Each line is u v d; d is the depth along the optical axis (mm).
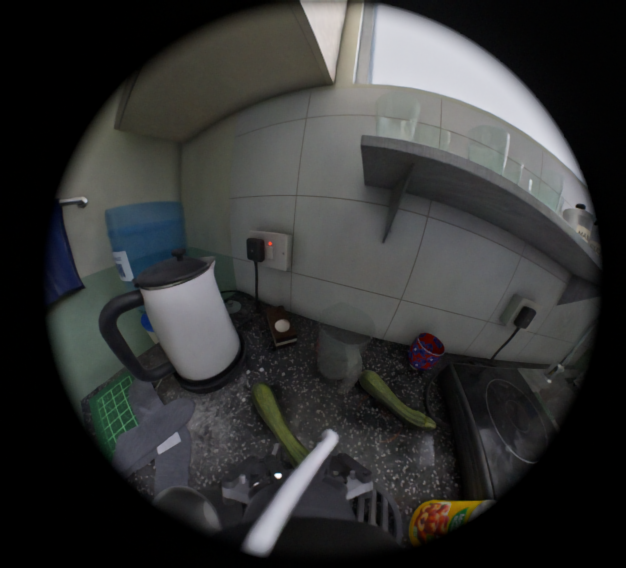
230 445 113
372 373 234
